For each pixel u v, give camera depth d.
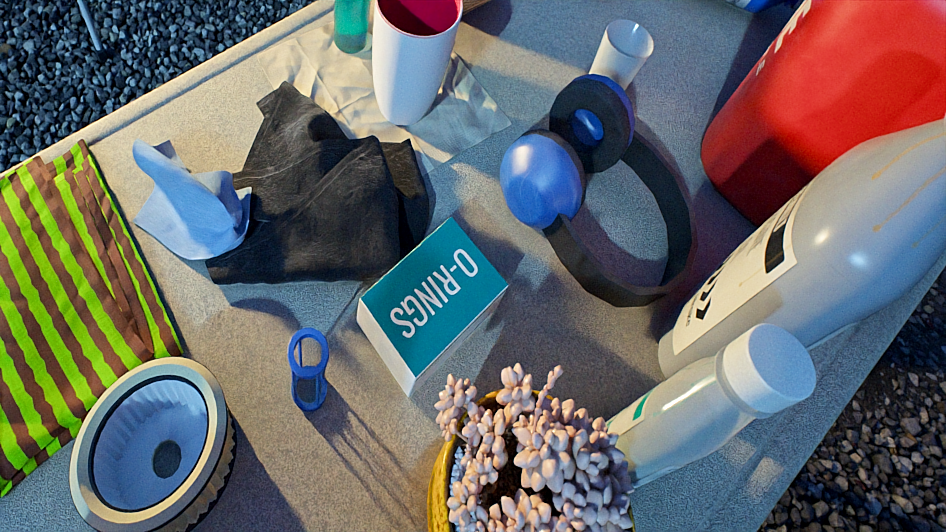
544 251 0.460
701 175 0.500
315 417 0.393
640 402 0.319
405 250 0.452
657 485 0.375
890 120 0.362
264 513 0.363
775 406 0.247
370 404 0.398
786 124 0.416
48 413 0.379
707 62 0.569
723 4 0.612
